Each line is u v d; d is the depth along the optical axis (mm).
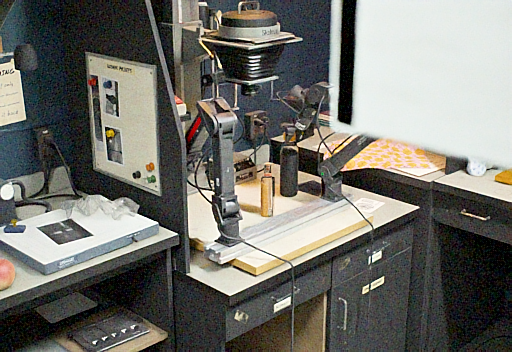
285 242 2473
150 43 2193
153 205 2373
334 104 262
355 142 2598
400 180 2922
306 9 3373
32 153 2557
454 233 3025
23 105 2491
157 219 2375
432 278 2997
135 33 2235
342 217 2675
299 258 2436
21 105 2485
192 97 2833
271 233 2463
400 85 240
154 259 2313
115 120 2411
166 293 2366
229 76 2533
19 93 2470
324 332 2669
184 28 2700
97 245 2109
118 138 2421
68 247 2096
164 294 2375
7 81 2430
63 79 2578
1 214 2302
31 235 2176
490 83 217
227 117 2269
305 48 3428
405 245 2888
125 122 2372
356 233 2625
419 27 230
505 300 3547
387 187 3003
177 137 2204
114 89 2374
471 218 2778
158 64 2189
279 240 2489
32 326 2431
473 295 3288
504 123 217
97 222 2268
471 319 3332
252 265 2311
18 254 2086
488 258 3311
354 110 256
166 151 2258
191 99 2832
